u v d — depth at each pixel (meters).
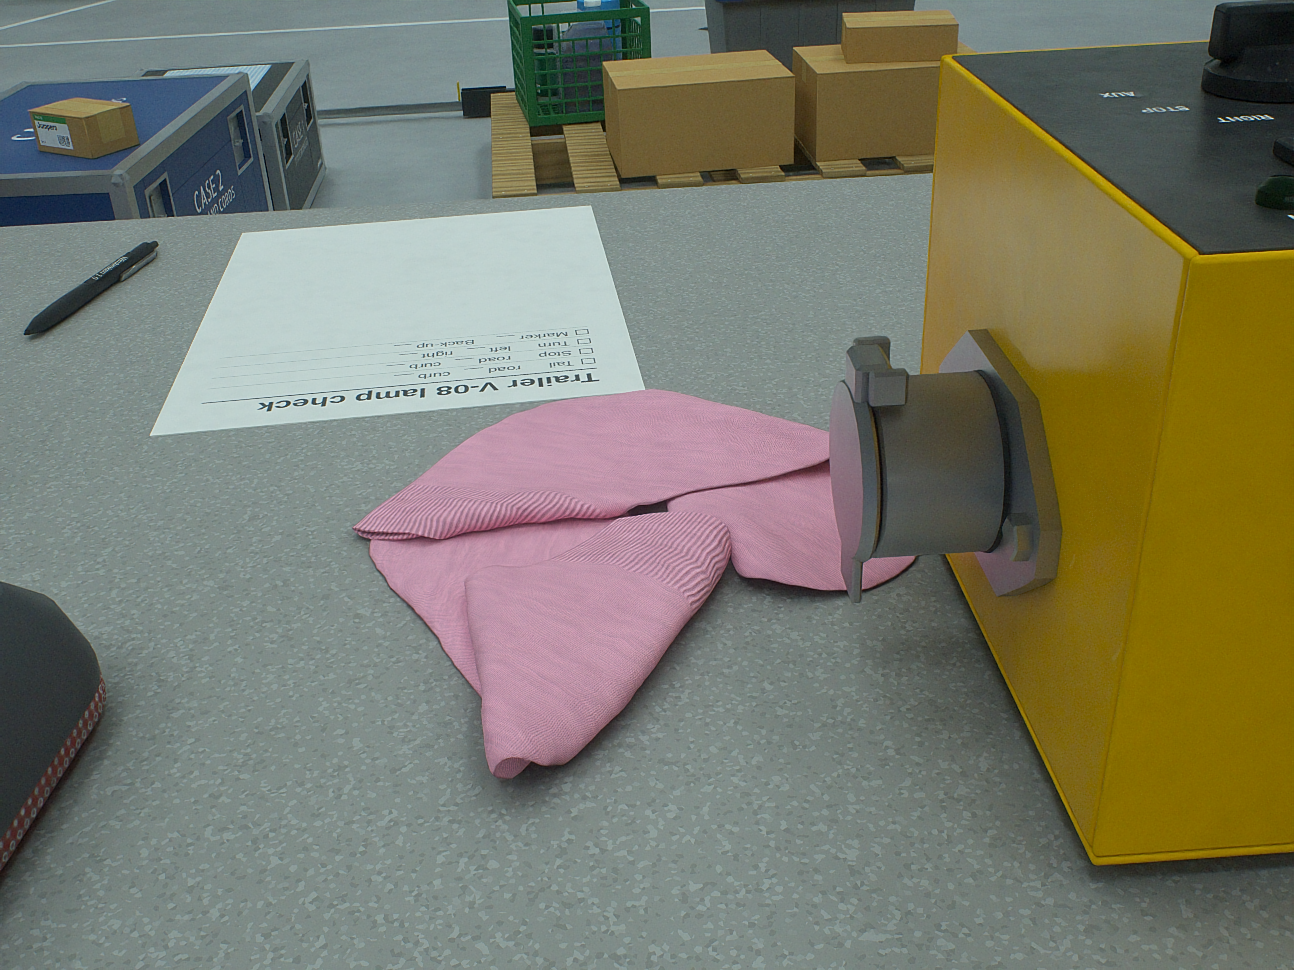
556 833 0.349
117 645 0.433
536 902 0.328
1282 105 0.337
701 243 0.758
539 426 0.555
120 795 0.369
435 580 0.450
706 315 0.662
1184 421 0.261
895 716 0.384
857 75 2.954
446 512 0.477
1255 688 0.294
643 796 0.360
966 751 0.370
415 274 0.732
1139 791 0.308
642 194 0.846
